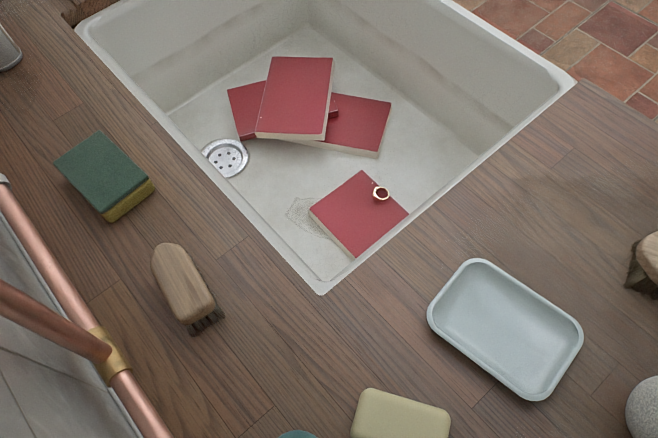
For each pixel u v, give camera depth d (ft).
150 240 1.773
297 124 2.828
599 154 1.863
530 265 1.663
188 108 3.130
